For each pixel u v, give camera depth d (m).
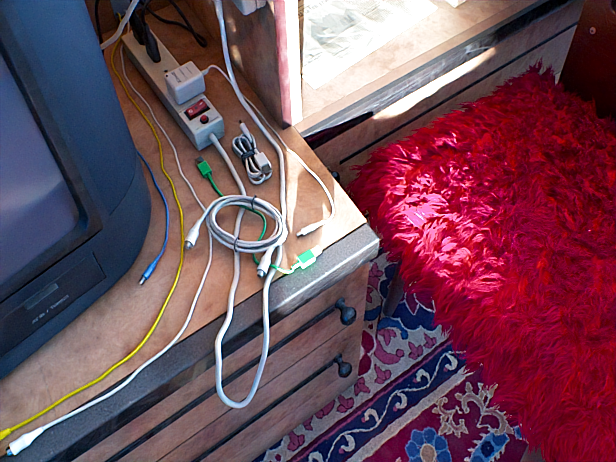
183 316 0.678
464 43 0.944
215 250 0.729
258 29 0.768
